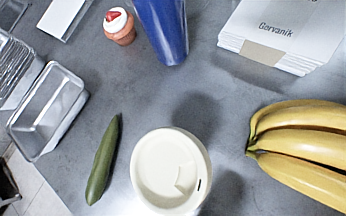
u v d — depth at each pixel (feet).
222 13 1.027
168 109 0.982
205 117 0.897
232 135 0.829
